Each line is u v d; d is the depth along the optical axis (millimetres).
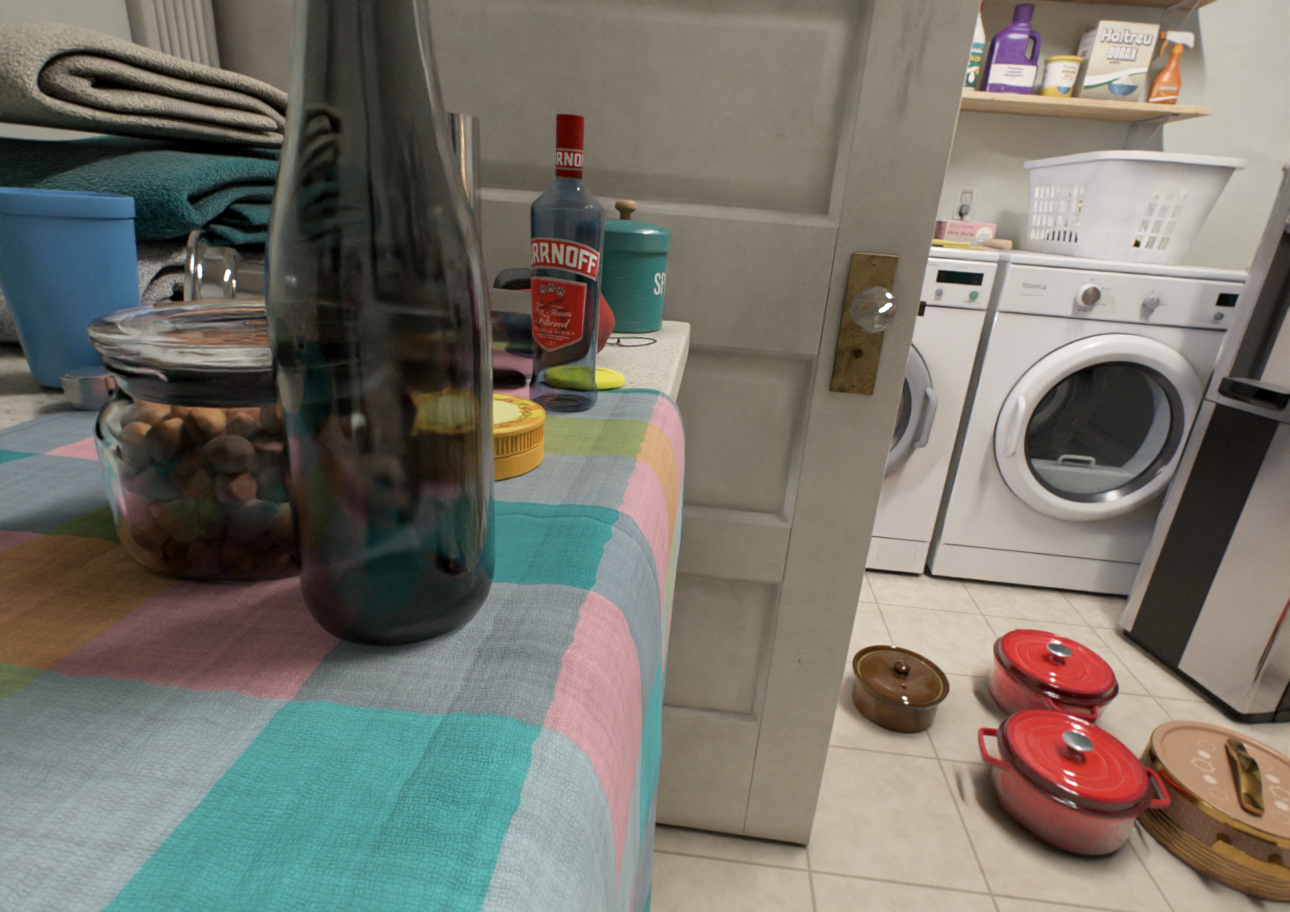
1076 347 1808
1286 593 1473
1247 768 1229
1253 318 1555
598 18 785
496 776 140
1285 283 1536
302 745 147
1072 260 1763
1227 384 1587
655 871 1124
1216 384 1627
